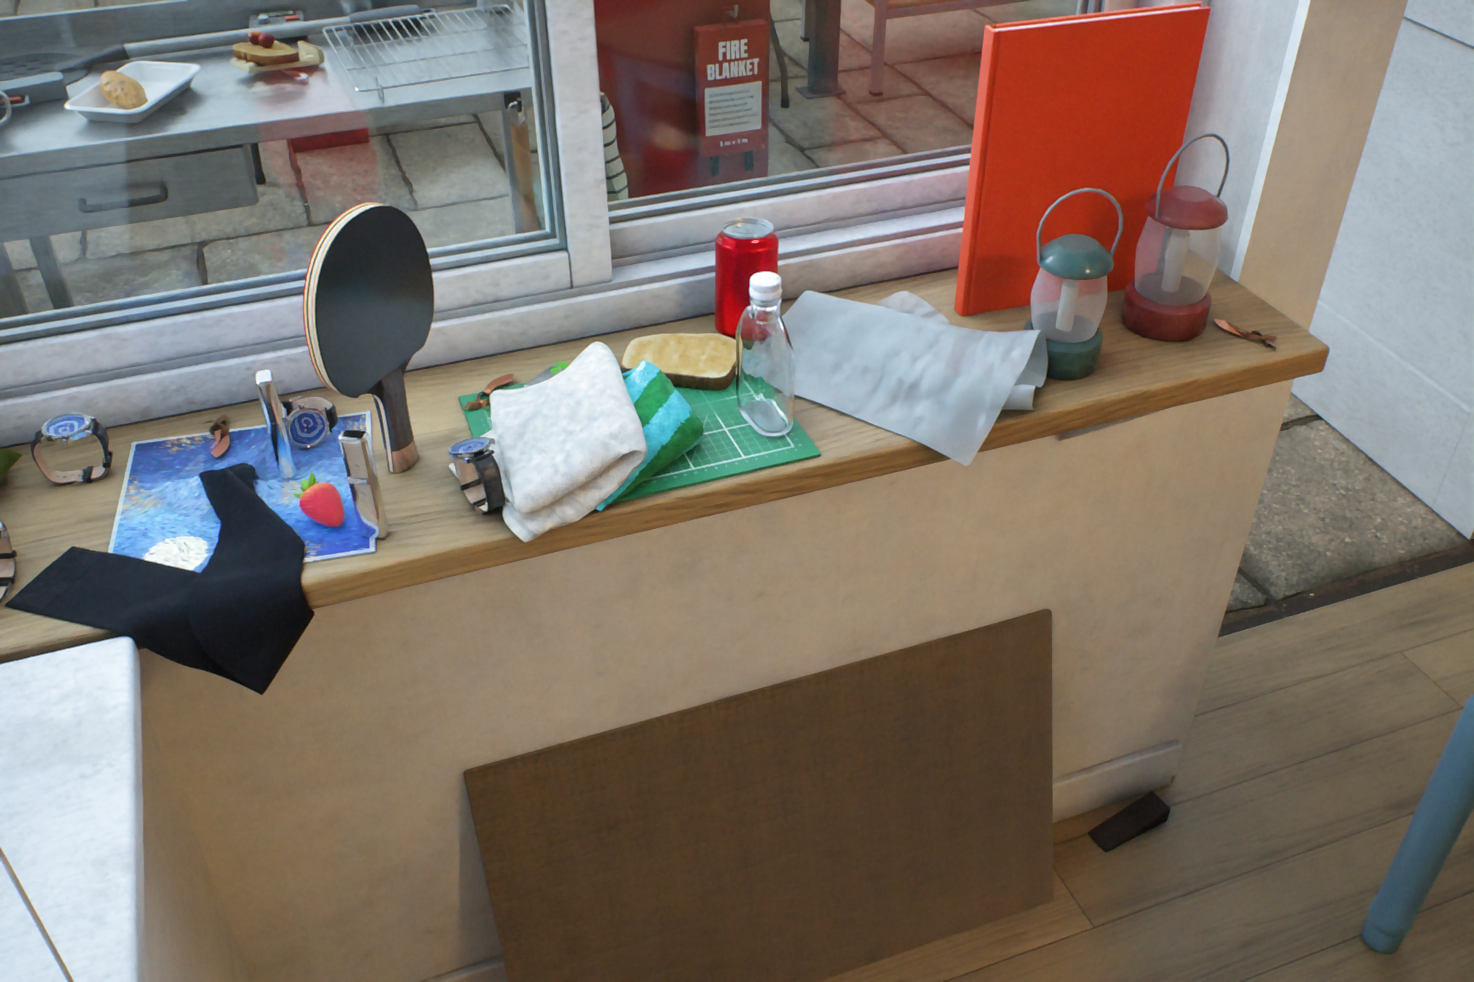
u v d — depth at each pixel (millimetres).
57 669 1014
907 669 1670
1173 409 1595
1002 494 1572
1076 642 1796
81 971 806
